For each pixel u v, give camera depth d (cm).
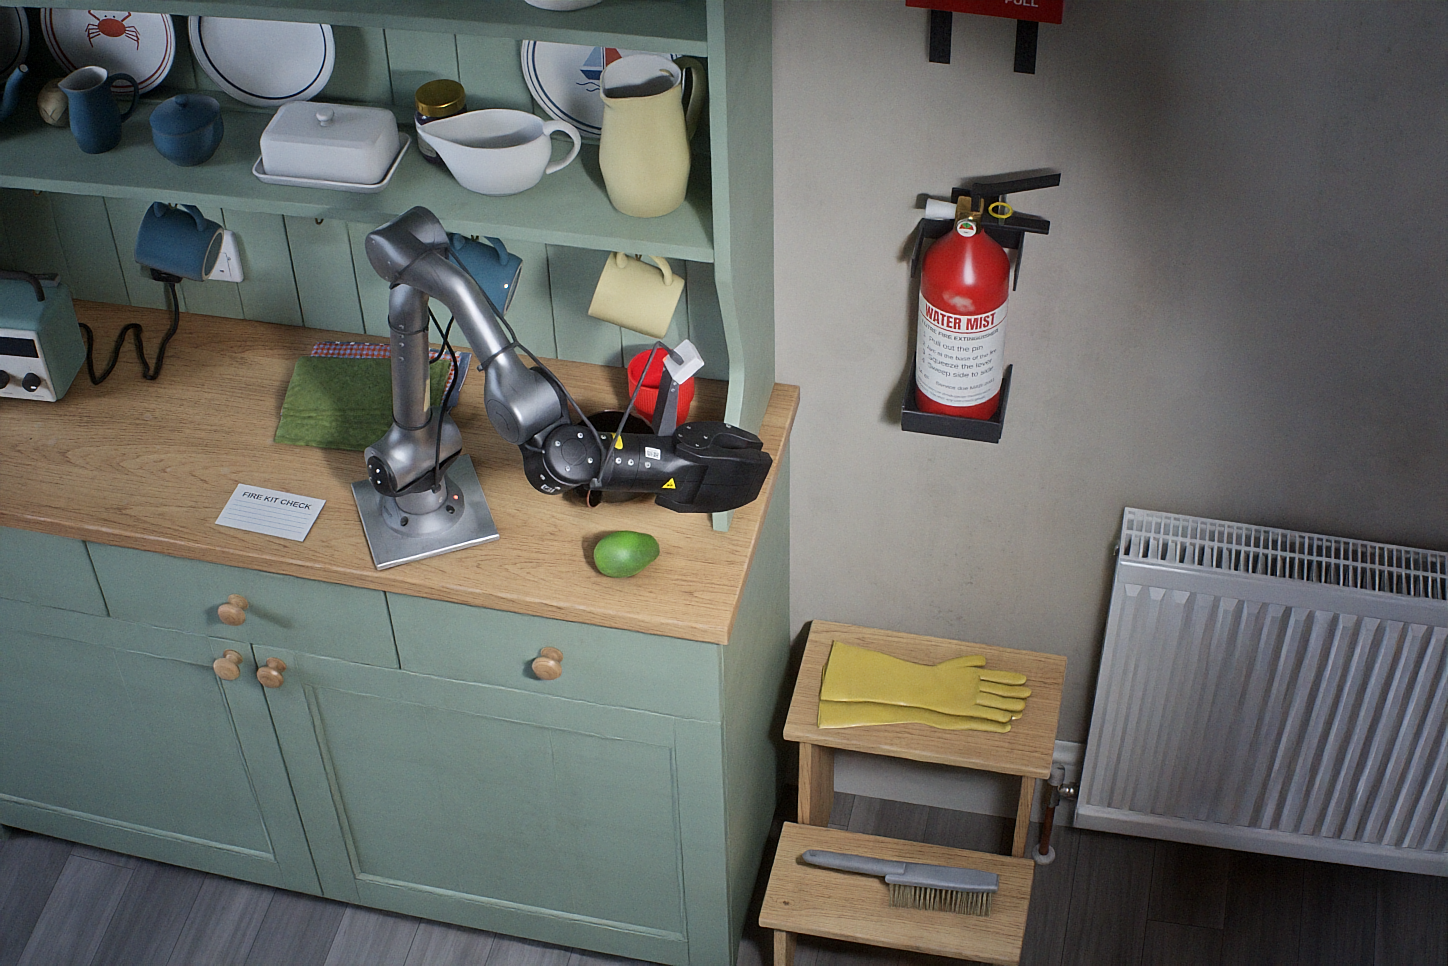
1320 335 258.1
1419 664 276.8
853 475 293.4
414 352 240.2
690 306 273.6
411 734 282.5
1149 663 287.5
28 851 333.1
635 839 287.9
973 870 294.1
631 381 267.3
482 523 261.7
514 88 255.1
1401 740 286.9
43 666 292.8
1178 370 267.4
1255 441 272.6
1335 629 275.8
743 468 235.5
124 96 264.0
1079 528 290.8
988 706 294.1
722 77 220.2
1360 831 304.0
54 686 295.7
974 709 292.9
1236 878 325.7
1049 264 260.4
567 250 271.6
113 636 282.0
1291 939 316.7
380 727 283.1
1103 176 249.3
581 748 275.9
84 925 322.4
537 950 319.5
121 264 291.1
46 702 299.3
